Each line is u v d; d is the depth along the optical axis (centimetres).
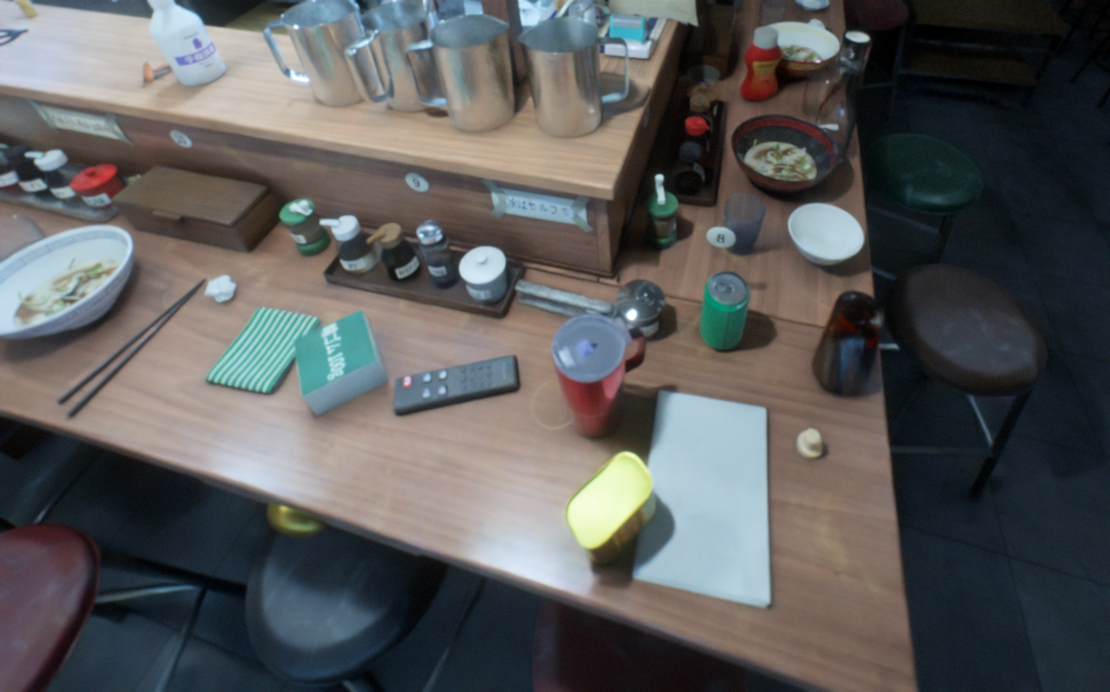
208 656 120.9
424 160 88.2
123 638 123.9
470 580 129.2
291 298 94.5
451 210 96.9
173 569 106.7
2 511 144.2
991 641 119.1
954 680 114.7
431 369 83.9
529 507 69.2
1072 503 138.2
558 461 73.3
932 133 252.5
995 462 129.1
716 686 75.7
